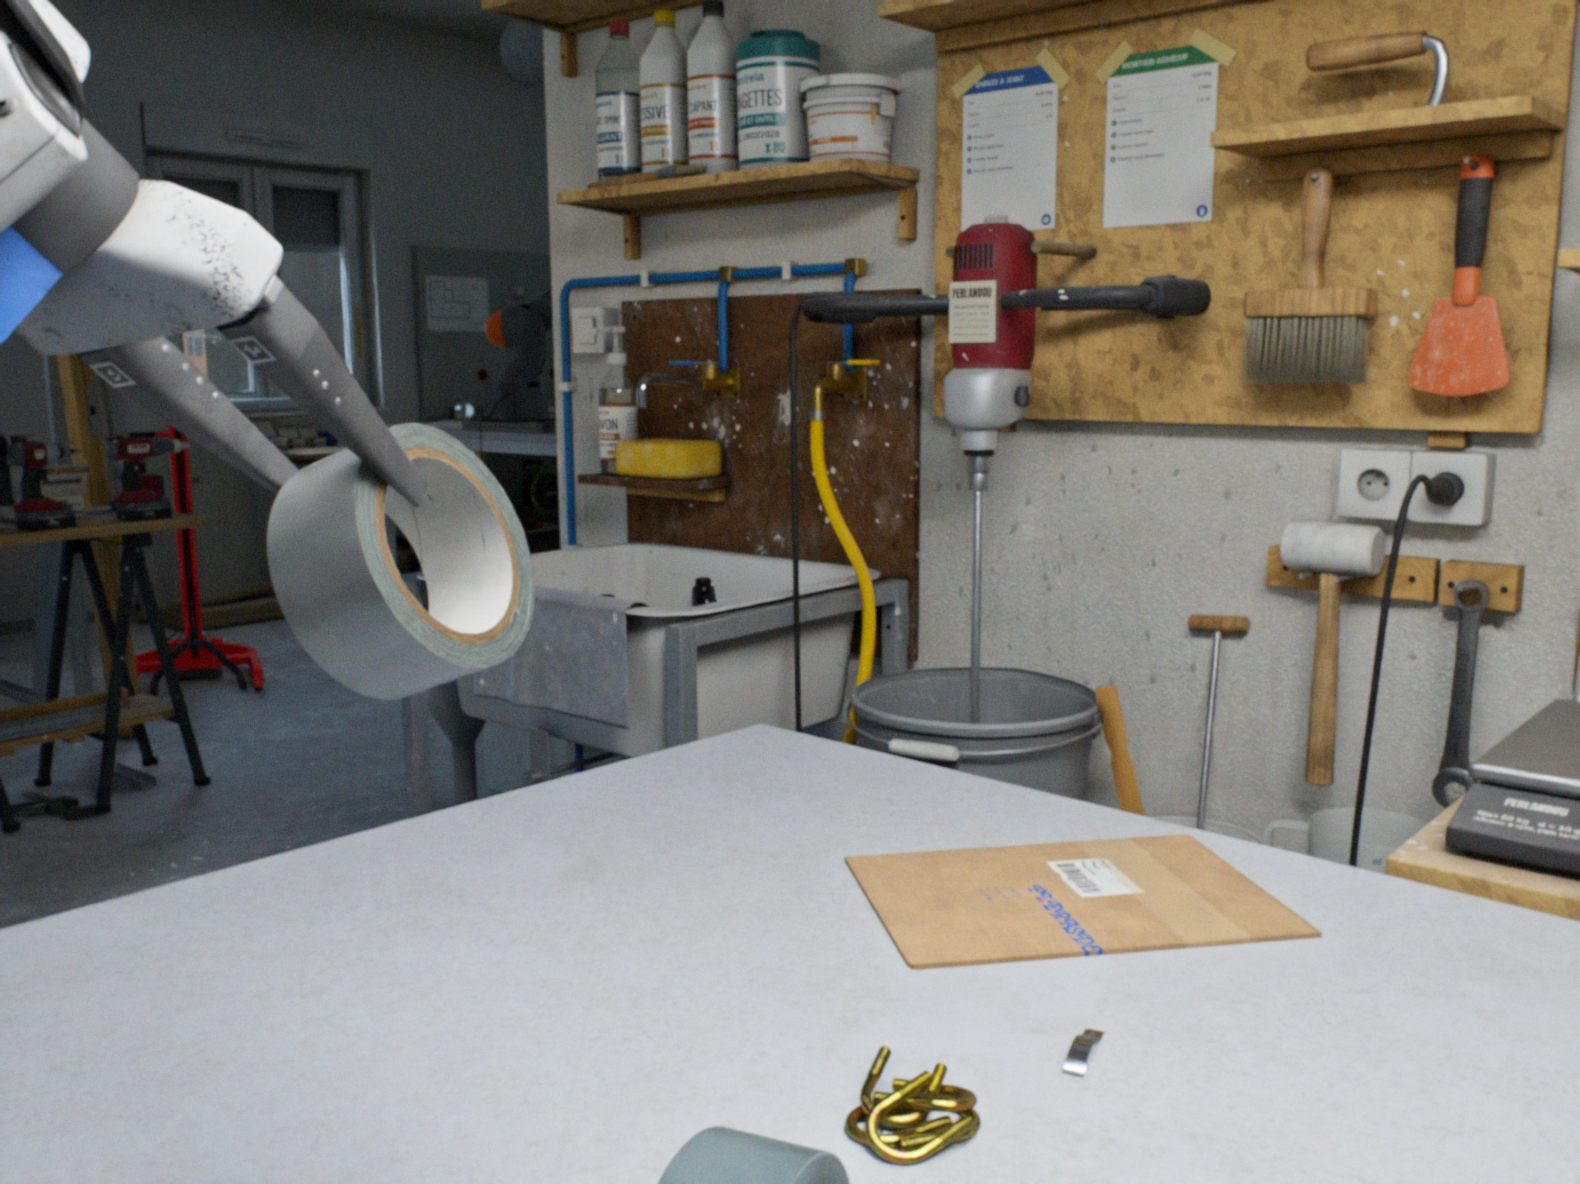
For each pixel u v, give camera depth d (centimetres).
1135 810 179.1
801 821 124.1
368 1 693.3
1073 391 189.6
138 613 653.5
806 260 220.8
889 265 210.7
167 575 666.3
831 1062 81.8
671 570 240.8
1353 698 174.2
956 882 108.4
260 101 691.8
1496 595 158.6
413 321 771.1
